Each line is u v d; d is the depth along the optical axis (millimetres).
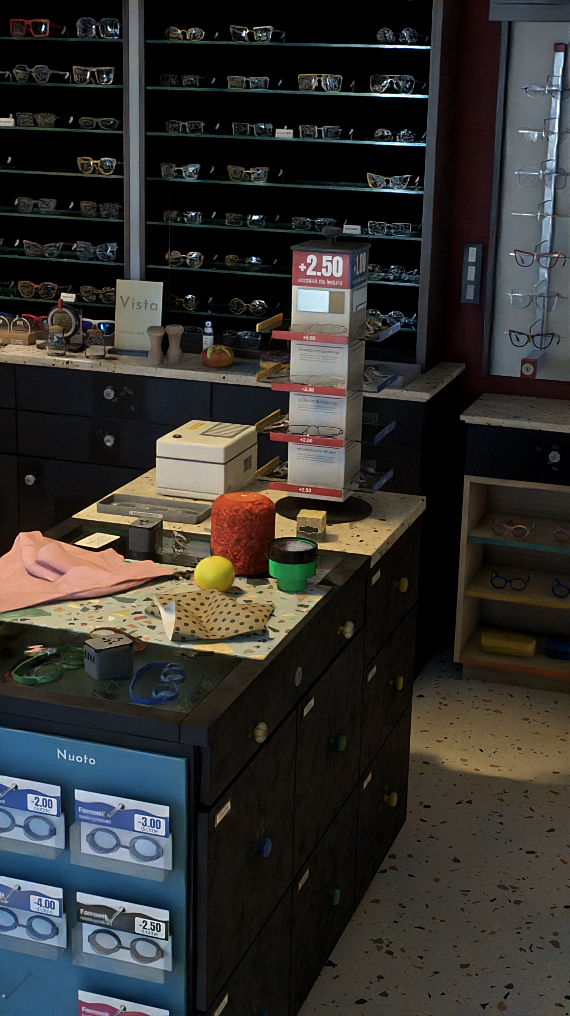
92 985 2358
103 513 3191
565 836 3713
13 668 2605
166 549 3062
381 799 3307
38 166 4889
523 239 4471
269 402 4400
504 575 4664
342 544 3026
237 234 4733
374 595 3040
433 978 3124
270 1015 2670
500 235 4489
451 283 4593
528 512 4693
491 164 4461
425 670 4703
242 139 4647
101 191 4842
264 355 4444
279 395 4384
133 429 4564
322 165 4589
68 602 2662
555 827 3755
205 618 2571
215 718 2217
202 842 2250
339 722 2892
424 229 4348
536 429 4296
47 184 4896
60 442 4656
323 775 2826
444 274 4558
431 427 4352
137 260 4663
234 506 2781
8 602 2624
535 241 4461
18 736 2279
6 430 4707
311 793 2760
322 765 2811
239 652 2458
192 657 2421
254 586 2766
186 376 4443
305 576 2726
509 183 4441
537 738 4248
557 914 3371
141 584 2762
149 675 2669
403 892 3445
